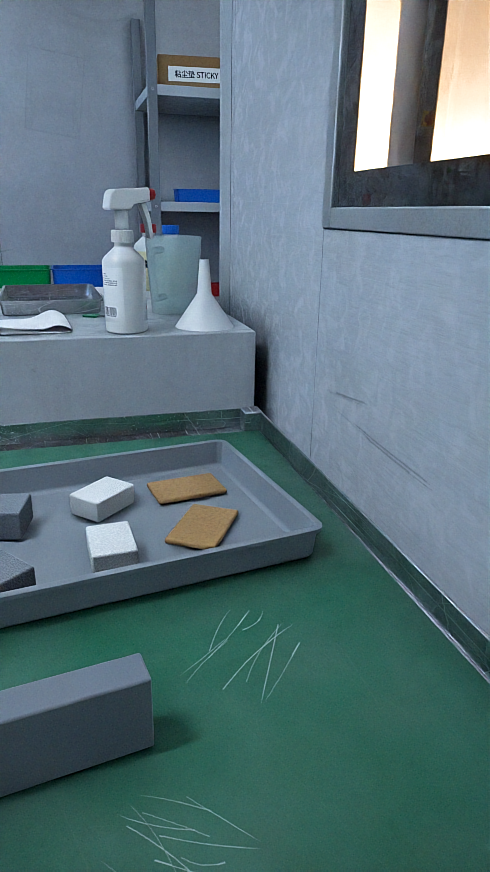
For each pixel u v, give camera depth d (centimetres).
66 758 29.8
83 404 86.6
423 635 40.8
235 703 34.9
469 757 31.7
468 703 35.2
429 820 28.3
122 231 82.9
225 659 38.3
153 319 98.6
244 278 102.1
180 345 87.5
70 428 74.2
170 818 28.2
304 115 72.5
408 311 54.1
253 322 99.3
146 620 41.9
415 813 28.7
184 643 39.7
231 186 105.1
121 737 30.8
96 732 30.1
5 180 259.4
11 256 270.1
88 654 38.6
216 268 296.5
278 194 83.2
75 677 30.4
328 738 32.7
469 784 30.2
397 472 58.3
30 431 73.0
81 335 85.3
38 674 36.9
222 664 37.9
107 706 29.8
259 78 86.7
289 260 81.3
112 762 31.1
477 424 46.1
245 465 61.1
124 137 266.0
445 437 50.2
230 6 97.1
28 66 247.7
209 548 45.3
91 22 248.3
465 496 48.3
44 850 26.8
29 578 42.7
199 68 232.3
